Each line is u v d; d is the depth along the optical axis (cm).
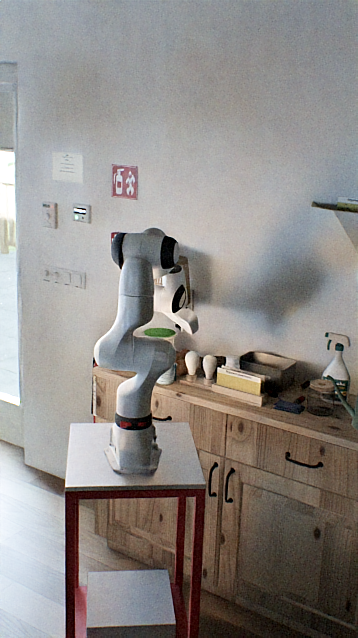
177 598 272.7
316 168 287.5
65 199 363.1
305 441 264.6
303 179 291.4
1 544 340.6
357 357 292.9
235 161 306.7
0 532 350.1
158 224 334.7
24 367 402.7
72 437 251.4
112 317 360.6
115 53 330.1
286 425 266.6
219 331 327.2
